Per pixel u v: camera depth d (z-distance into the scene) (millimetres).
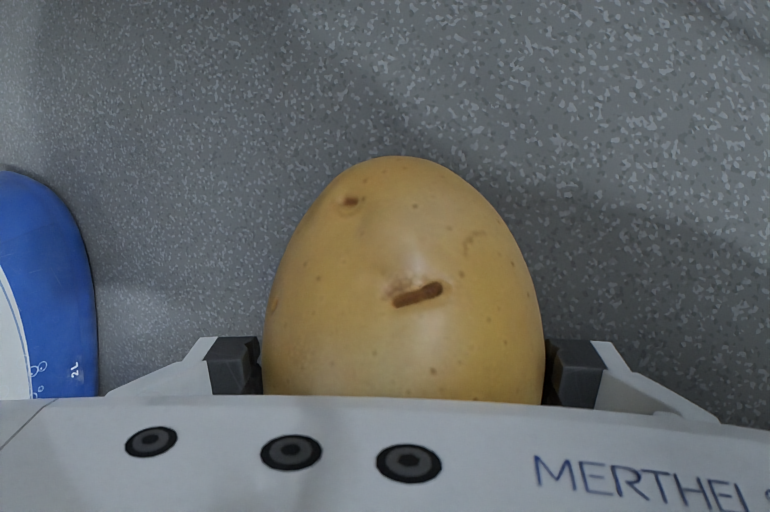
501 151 82
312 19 91
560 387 83
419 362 84
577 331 92
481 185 91
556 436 54
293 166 123
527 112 73
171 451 74
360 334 89
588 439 52
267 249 148
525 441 55
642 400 68
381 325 85
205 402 82
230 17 104
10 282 195
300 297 97
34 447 85
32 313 209
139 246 190
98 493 71
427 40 77
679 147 53
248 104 120
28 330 213
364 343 89
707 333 67
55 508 71
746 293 56
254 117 121
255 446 69
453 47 74
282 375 108
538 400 90
